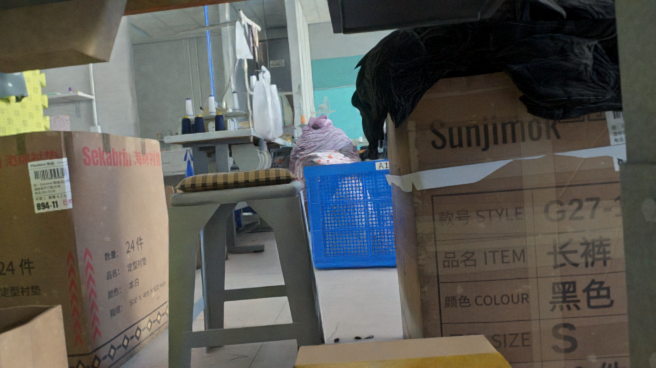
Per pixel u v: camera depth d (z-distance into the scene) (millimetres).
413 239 681
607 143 620
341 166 1944
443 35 598
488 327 645
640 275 280
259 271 2076
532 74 569
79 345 978
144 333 1220
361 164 1921
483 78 630
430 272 657
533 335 640
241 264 2279
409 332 831
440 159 647
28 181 964
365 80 725
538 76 570
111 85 3851
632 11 271
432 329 660
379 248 1935
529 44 550
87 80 3868
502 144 631
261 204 871
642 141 272
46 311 605
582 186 624
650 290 271
